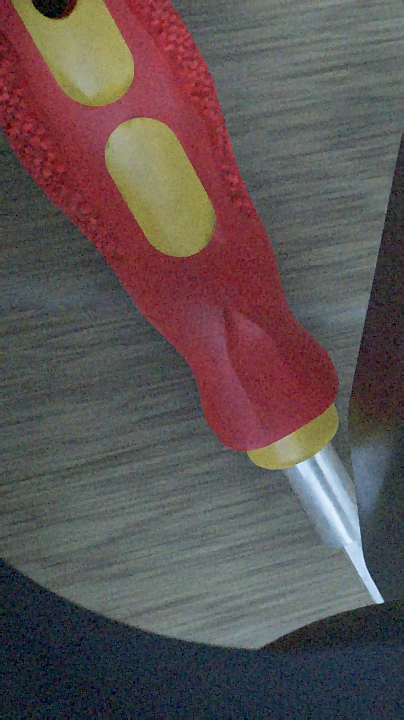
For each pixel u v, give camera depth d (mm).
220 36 183
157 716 71
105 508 196
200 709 72
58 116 155
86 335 188
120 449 194
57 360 187
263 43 185
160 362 193
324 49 188
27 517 192
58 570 196
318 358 184
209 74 169
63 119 155
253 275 172
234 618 209
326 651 76
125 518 198
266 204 192
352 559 200
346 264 199
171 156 160
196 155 163
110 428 193
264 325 176
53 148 158
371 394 165
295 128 190
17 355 185
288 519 207
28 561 194
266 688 74
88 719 70
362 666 76
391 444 152
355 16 189
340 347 202
